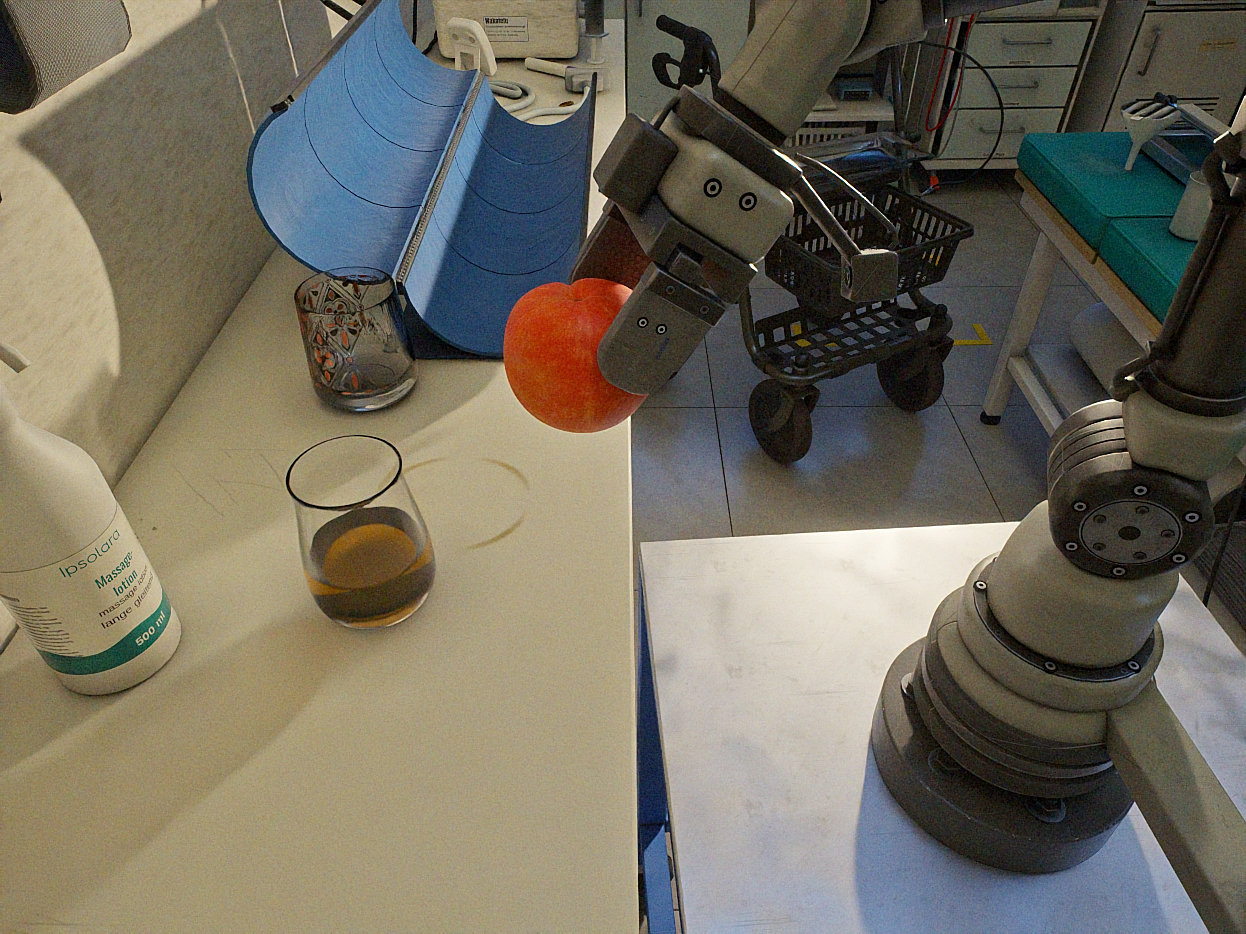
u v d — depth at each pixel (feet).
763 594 2.588
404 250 2.564
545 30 4.809
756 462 6.609
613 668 1.745
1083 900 1.916
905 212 6.318
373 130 3.116
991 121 9.736
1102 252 5.076
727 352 7.785
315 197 2.593
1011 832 1.878
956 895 1.923
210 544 2.017
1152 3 9.135
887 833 2.029
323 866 1.445
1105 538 1.526
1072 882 1.946
